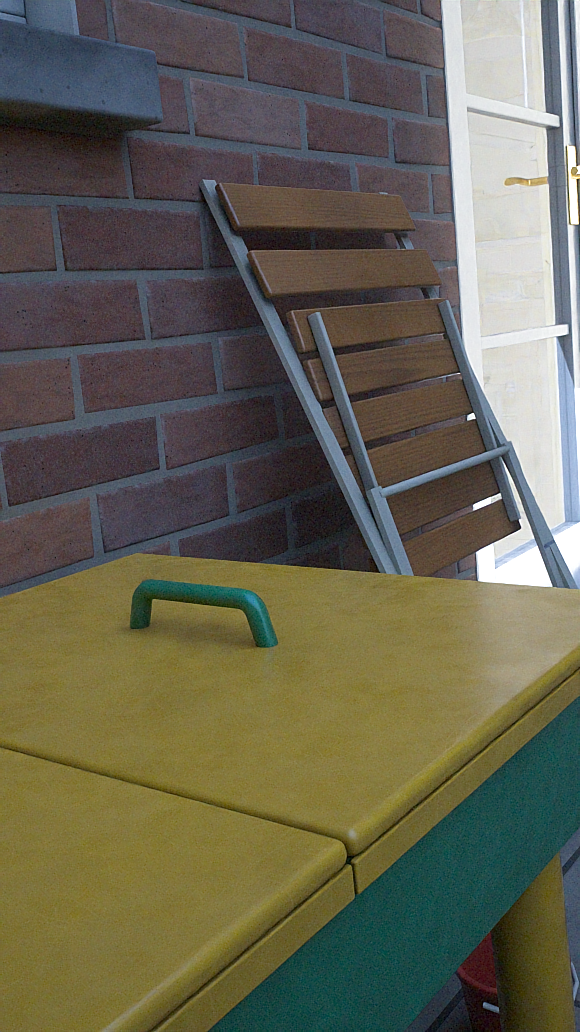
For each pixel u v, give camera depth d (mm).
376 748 544
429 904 552
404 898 527
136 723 612
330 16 1410
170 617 832
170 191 1174
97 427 1101
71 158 1057
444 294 1690
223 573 963
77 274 1073
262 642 732
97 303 1093
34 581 1043
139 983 366
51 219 1041
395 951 527
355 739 558
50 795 526
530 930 779
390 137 1547
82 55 992
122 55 1033
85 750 579
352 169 1470
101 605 890
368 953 503
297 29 1355
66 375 1065
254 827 472
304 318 1207
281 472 1360
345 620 777
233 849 454
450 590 831
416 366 1372
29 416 1028
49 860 460
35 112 977
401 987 537
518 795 636
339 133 1438
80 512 1086
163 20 1155
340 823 468
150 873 440
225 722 600
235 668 693
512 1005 802
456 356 1454
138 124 1079
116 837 475
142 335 1148
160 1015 361
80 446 1082
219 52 1232
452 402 1420
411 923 538
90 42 1000
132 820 490
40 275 1035
